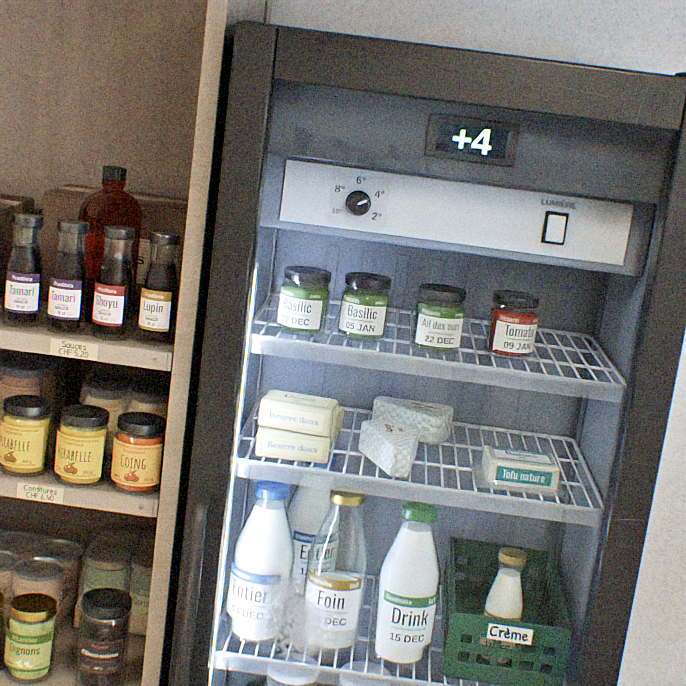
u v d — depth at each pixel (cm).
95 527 194.0
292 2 178.3
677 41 175.9
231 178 137.2
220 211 138.1
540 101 133.3
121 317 148.3
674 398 187.3
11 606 158.8
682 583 193.7
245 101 135.2
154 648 154.9
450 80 133.4
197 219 142.7
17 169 182.4
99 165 181.5
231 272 139.5
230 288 139.9
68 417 149.7
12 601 160.1
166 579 152.8
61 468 151.1
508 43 177.5
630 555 143.7
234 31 147.1
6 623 174.9
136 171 181.3
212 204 145.6
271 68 134.4
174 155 180.4
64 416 150.1
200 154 141.0
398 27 178.1
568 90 132.8
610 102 132.8
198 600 148.6
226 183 137.3
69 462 150.4
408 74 133.6
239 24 133.5
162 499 150.5
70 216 164.1
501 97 133.4
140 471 150.4
